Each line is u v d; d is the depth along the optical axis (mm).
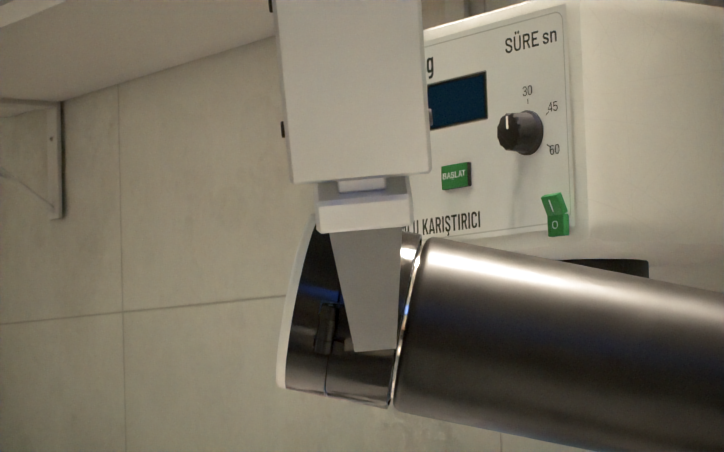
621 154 977
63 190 2021
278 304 1672
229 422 1735
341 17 609
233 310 1733
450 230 1049
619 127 978
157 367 1846
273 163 1684
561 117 976
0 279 2147
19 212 2109
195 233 1792
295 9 607
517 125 980
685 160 1007
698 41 1021
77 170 1996
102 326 1942
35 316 2070
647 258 1053
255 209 1707
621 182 975
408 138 625
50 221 2045
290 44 612
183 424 1803
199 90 1793
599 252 987
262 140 1700
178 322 1815
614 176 972
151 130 1867
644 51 994
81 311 1981
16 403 2105
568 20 977
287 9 607
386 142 626
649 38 998
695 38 1020
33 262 2077
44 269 2055
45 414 2045
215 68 1770
